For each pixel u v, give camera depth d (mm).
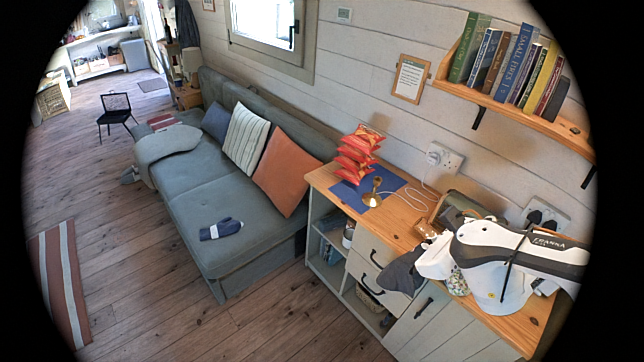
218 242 1299
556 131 558
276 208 1515
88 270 1550
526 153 785
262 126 1575
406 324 1038
